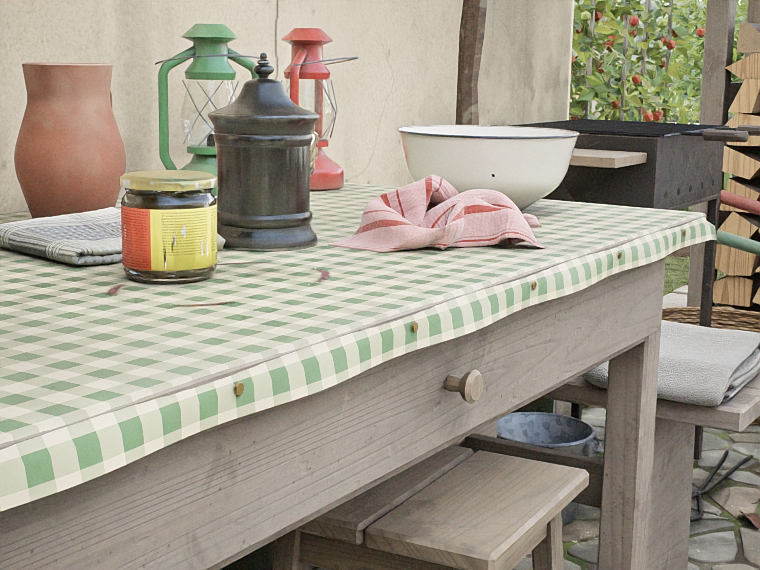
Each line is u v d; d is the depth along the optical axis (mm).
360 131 2227
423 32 2377
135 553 765
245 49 1917
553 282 1203
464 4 2306
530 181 1517
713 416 1781
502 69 2686
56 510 702
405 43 2325
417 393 1054
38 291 1016
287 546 1384
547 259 1224
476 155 1492
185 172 1089
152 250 1044
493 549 1247
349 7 2150
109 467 686
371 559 1341
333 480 954
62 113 1345
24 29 1538
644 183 2426
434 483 1436
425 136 1517
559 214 1579
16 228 1210
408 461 1055
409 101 2363
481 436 2164
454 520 1323
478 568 1239
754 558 2347
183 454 794
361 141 2234
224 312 947
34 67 1333
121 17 1680
